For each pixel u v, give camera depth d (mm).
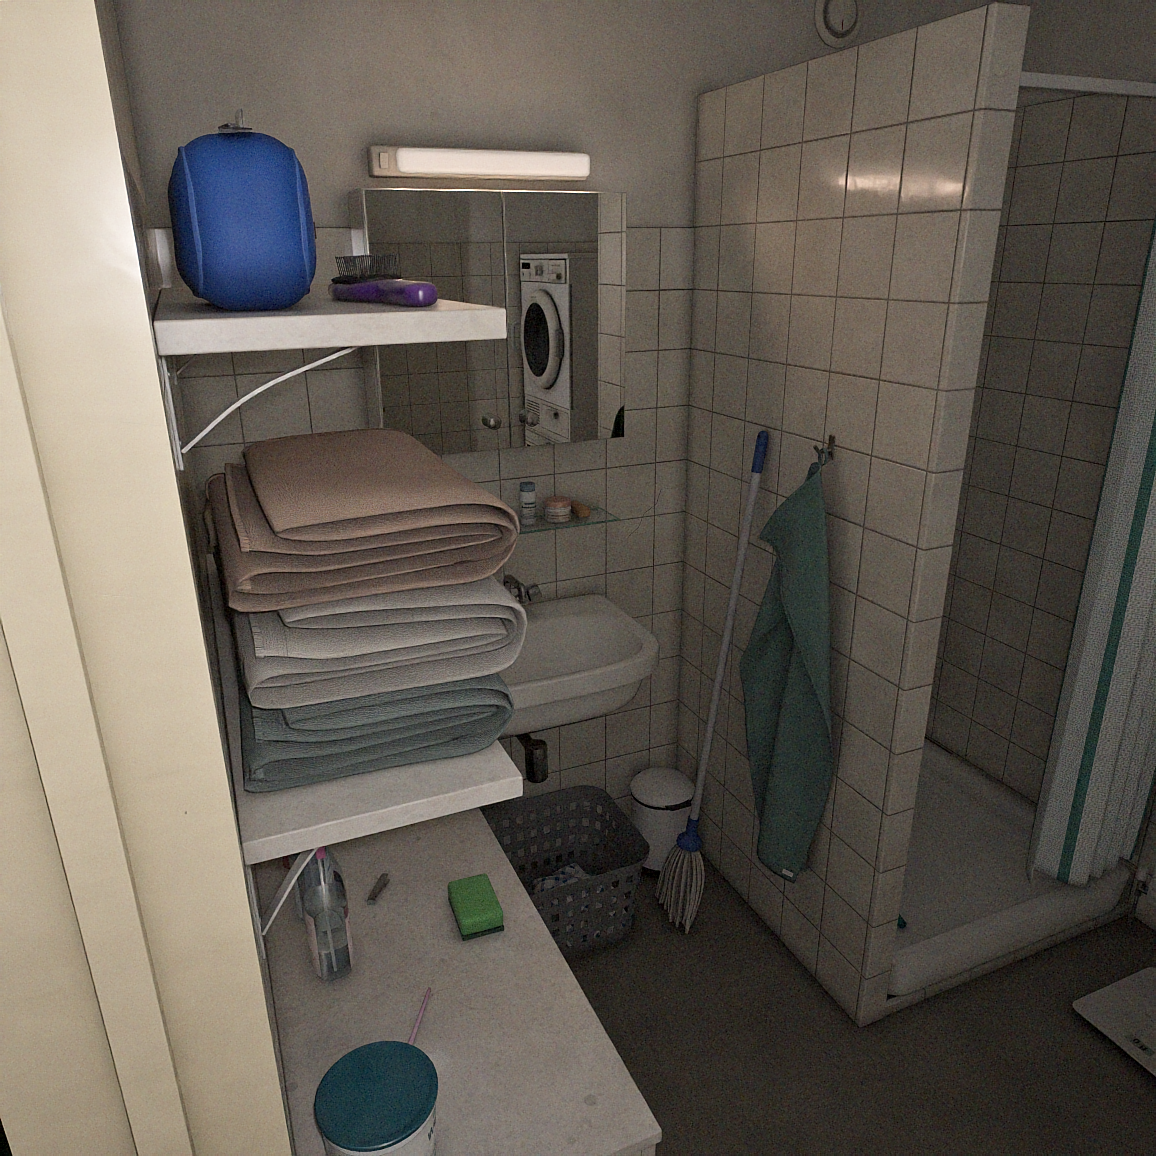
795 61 2215
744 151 2004
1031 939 2287
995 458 2632
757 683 2127
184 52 1713
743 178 2022
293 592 715
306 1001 1105
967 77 1435
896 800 1880
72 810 439
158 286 1088
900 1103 1909
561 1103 968
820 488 1863
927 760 3006
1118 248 2199
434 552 766
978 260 1511
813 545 1879
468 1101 972
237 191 597
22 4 345
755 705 2142
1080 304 2313
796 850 2149
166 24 1688
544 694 1955
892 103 1587
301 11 1768
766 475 2110
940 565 1709
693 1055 2030
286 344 596
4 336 366
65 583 409
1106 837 2270
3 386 371
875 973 2048
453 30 1887
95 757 435
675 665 2660
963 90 1446
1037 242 2401
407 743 796
